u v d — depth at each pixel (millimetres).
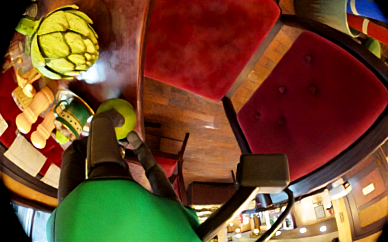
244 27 274
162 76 395
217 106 1026
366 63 72
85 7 60
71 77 84
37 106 97
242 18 254
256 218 4998
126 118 153
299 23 204
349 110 114
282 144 247
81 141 64
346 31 181
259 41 311
